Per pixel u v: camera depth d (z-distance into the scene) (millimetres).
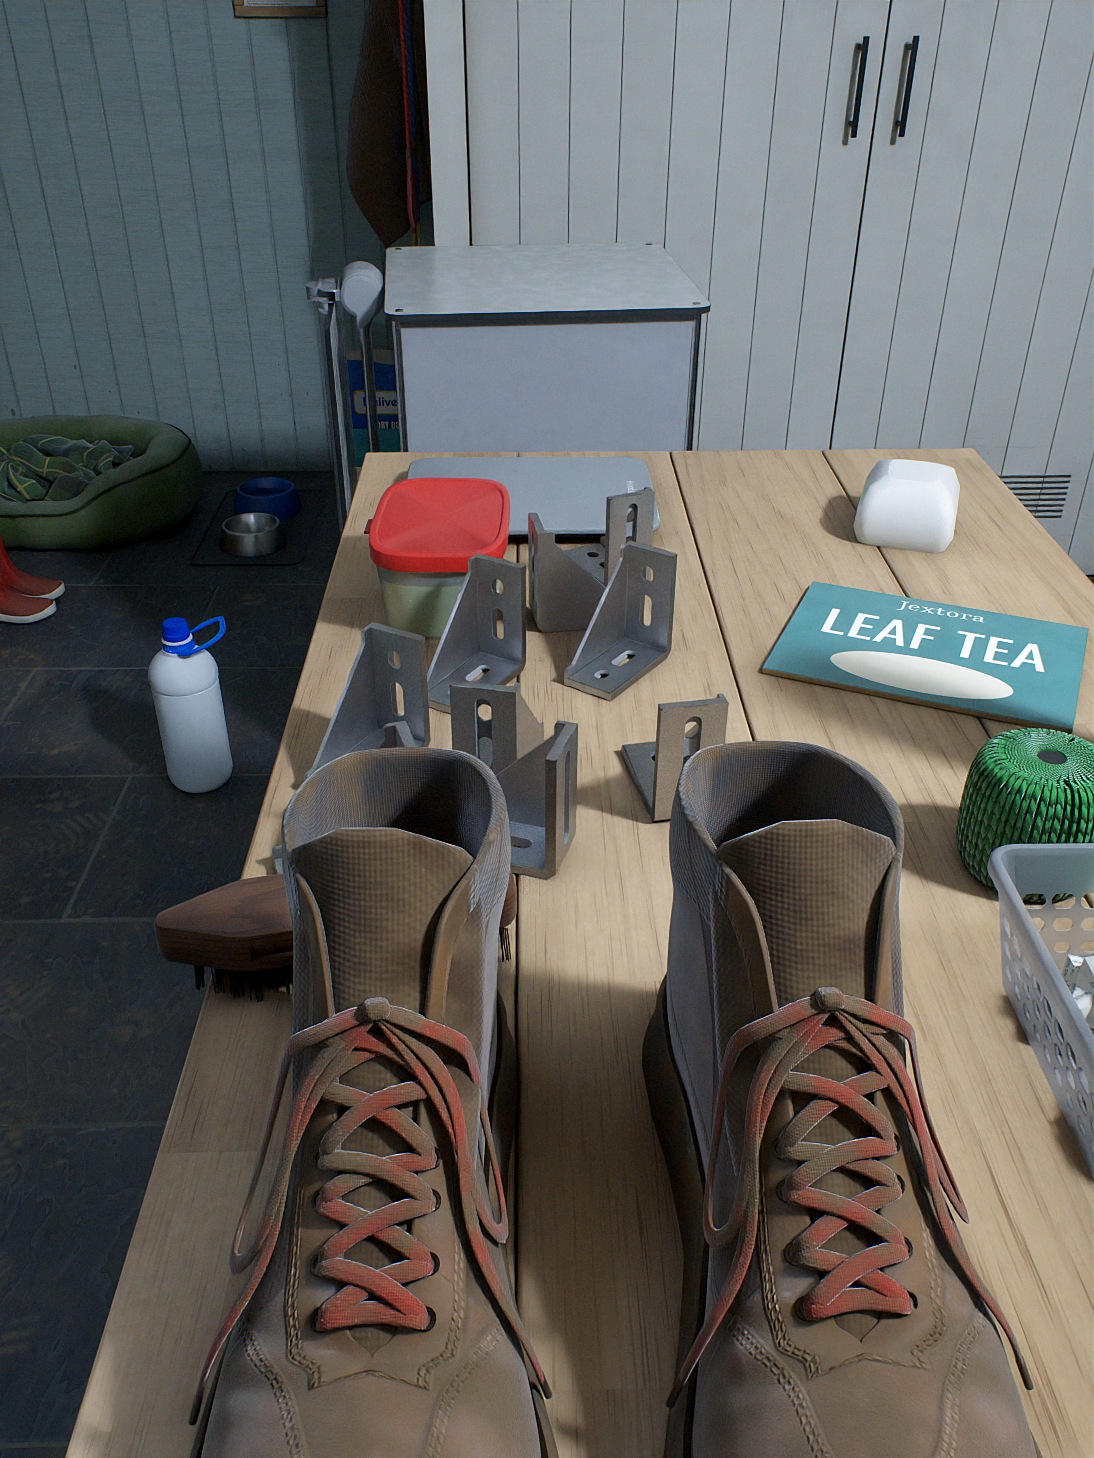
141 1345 452
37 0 3001
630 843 699
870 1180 401
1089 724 805
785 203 2551
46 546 3117
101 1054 1741
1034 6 2377
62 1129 1633
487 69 2414
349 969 409
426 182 2948
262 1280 398
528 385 1780
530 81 2426
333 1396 366
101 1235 1501
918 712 817
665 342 1767
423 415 1789
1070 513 2927
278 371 3475
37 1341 1391
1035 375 2750
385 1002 402
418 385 1765
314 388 3502
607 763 766
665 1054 515
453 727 706
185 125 3145
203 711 2175
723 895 422
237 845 2139
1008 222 2580
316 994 412
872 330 2691
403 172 2990
